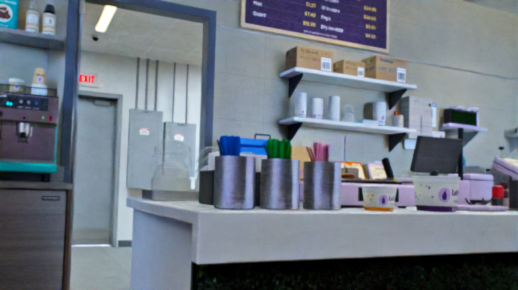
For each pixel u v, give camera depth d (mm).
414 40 4717
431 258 1346
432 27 4823
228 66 3876
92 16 5858
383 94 4530
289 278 1172
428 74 4777
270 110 4021
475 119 2014
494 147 5132
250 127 3938
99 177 7629
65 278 2626
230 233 1022
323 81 4195
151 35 6537
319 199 1192
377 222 1186
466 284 1405
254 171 1126
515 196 1860
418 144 1888
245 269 1116
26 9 3268
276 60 4063
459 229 1301
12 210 2534
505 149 5203
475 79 5051
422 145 1892
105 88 7520
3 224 2514
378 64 4214
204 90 3822
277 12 4050
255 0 3967
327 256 1122
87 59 7424
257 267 1133
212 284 1065
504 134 5197
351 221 1154
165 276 1283
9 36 3069
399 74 4320
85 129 7568
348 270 1225
